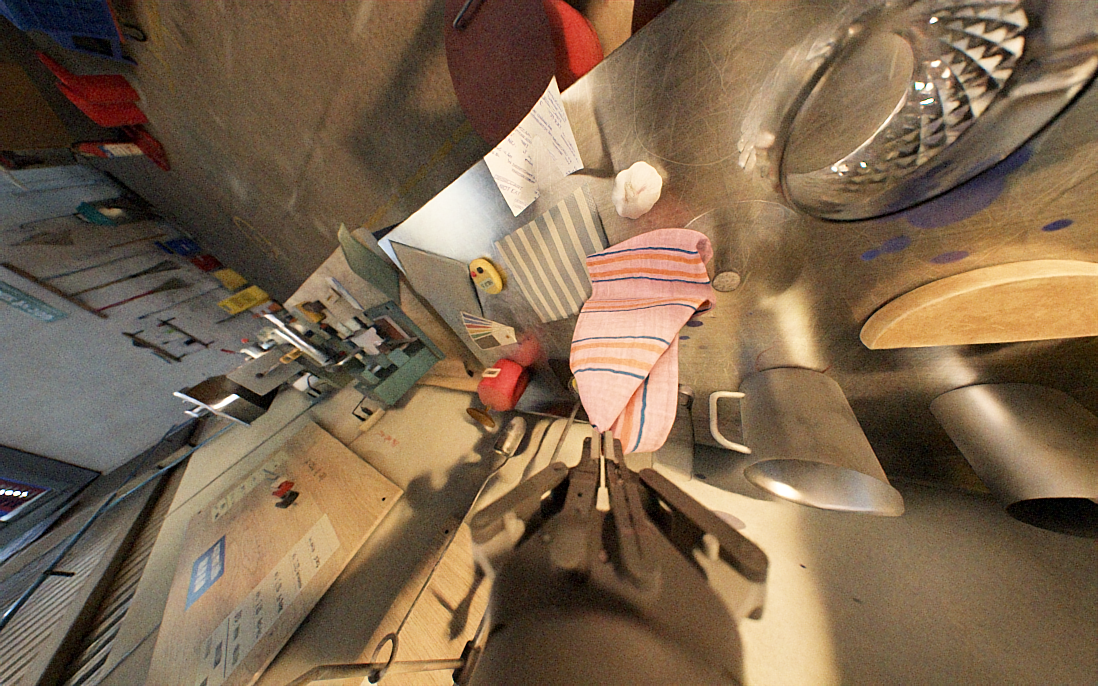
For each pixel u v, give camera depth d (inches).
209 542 35.22
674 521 4.29
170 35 52.75
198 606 26.30
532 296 17.38
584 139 9.79
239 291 186.15
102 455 142.74
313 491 34.27
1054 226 6.80
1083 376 8.72
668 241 10.67
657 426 7.49
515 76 21.28
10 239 125.73
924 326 8.69
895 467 12.88
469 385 38.88
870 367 11.48
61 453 133.84
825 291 10.09
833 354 11.76
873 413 13.09
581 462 5.53
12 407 124.88
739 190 8.97
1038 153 6.16
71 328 136.97
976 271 7.82
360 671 8.12
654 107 8.36
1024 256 7.38
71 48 56.25
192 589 28.81
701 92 7.70
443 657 14.94
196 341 165.42
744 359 14.00
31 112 74.31
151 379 155.90
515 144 10.76
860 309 10.03
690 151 8.77
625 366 8.32
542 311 18.13
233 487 46.71
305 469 40.28
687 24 6.93
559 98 8.14
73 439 136.44
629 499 4.18
